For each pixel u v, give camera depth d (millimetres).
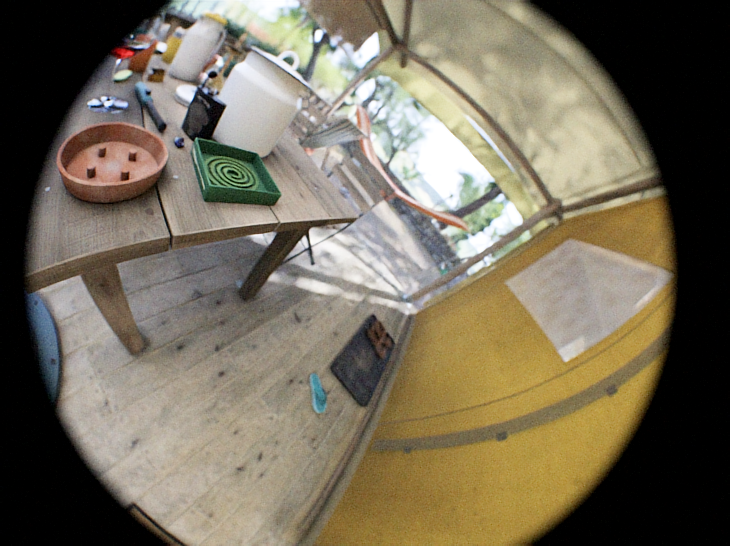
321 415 886
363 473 667
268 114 300
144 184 150
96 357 331
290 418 772
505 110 1296
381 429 912
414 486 483
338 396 1030
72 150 71
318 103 1953
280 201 376
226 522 304
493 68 1015
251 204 307
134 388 398
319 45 3328
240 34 3175
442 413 762
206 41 262
